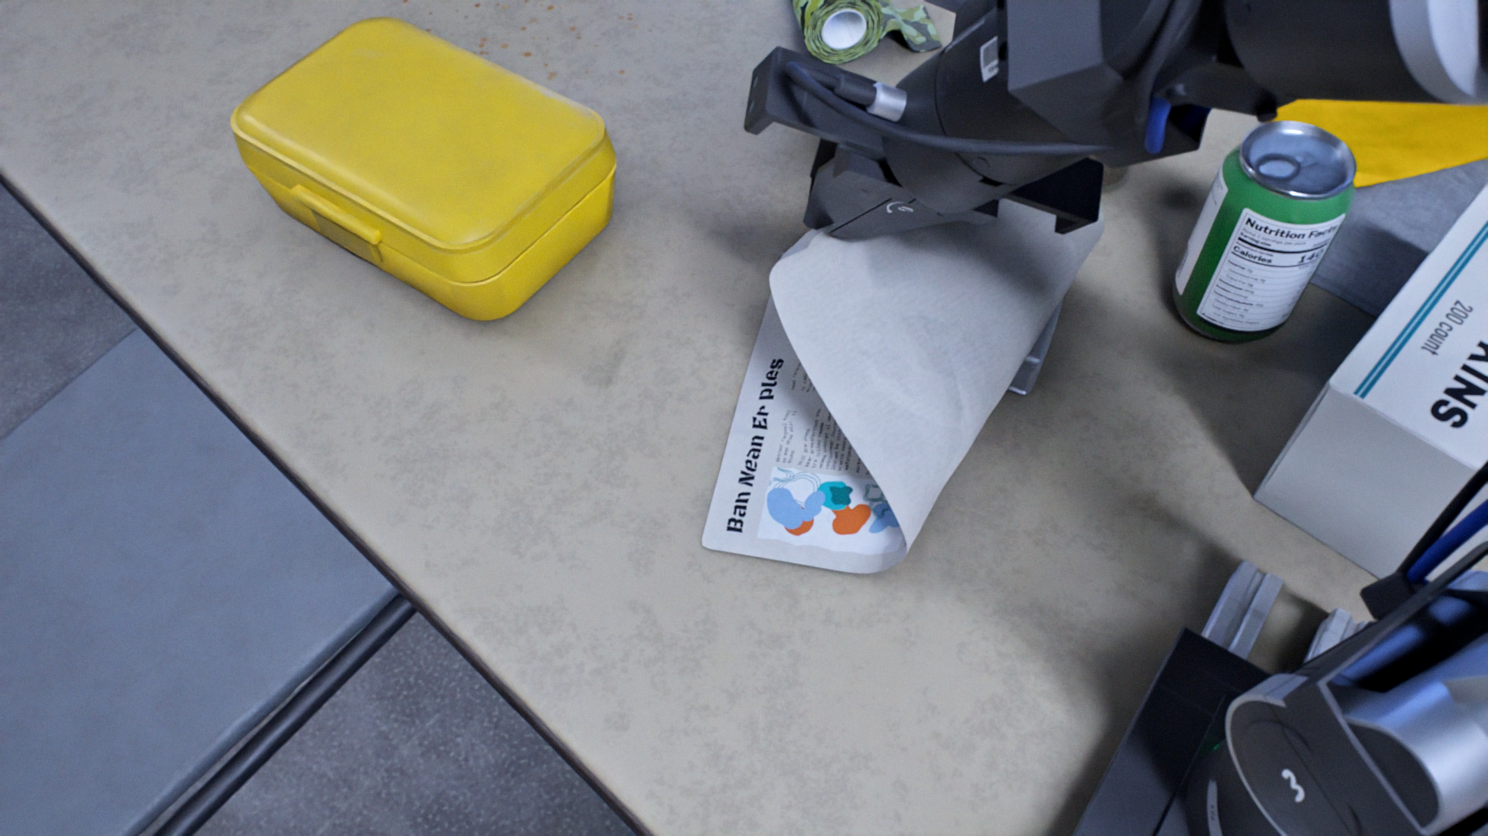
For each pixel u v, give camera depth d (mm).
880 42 794
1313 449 517
